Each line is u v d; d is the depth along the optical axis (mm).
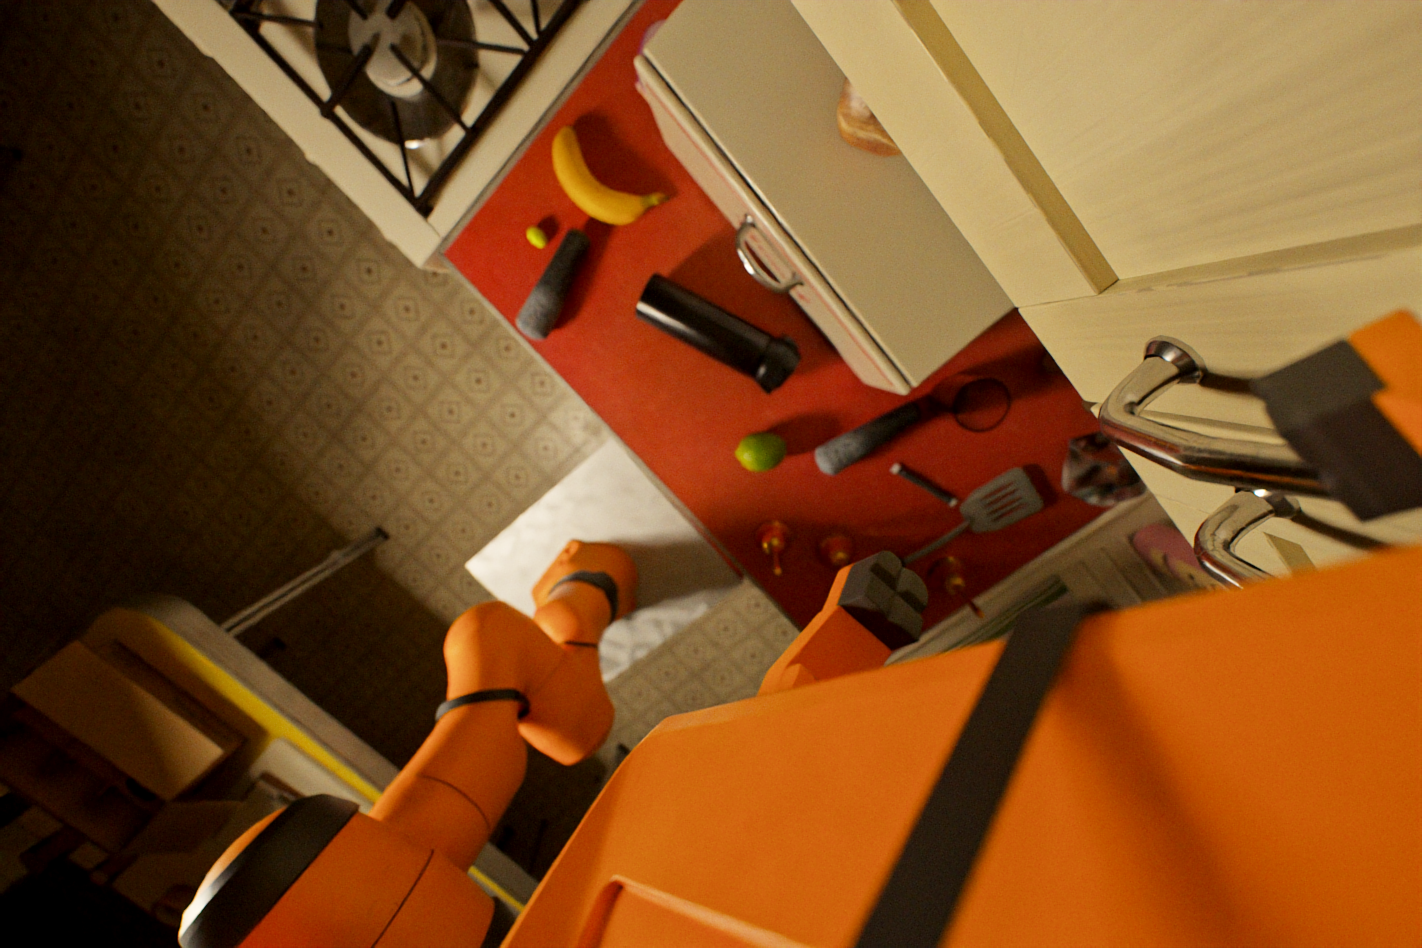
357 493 1823
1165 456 128
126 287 1664
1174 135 120
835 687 83
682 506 781
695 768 101
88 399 1795
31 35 1465
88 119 1521
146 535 1946
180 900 1341
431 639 1988
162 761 1031
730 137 461
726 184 498
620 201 632
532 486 1763
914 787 57
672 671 1946
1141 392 158
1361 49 84
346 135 642
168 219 1589
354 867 334
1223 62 101
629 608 1001
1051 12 123
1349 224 103
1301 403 62
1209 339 144
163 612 1129
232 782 1246
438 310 1609
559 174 631
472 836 471
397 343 1650
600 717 664
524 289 704
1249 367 140
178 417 1789
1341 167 98
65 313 1707
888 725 66
